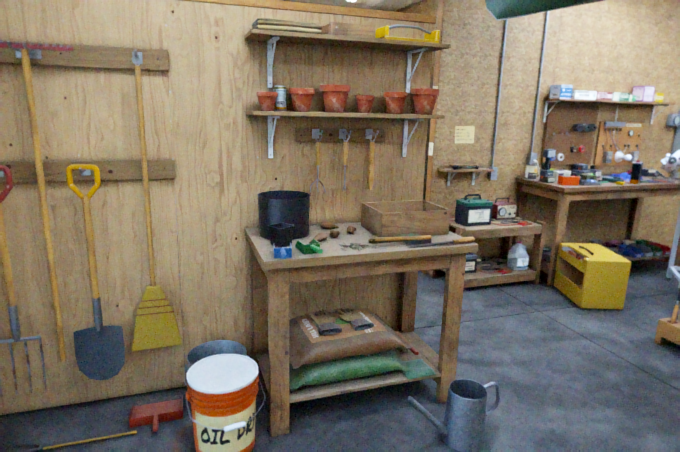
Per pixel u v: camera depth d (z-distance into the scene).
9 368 2.273
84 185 2.197
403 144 2.656
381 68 2.529
